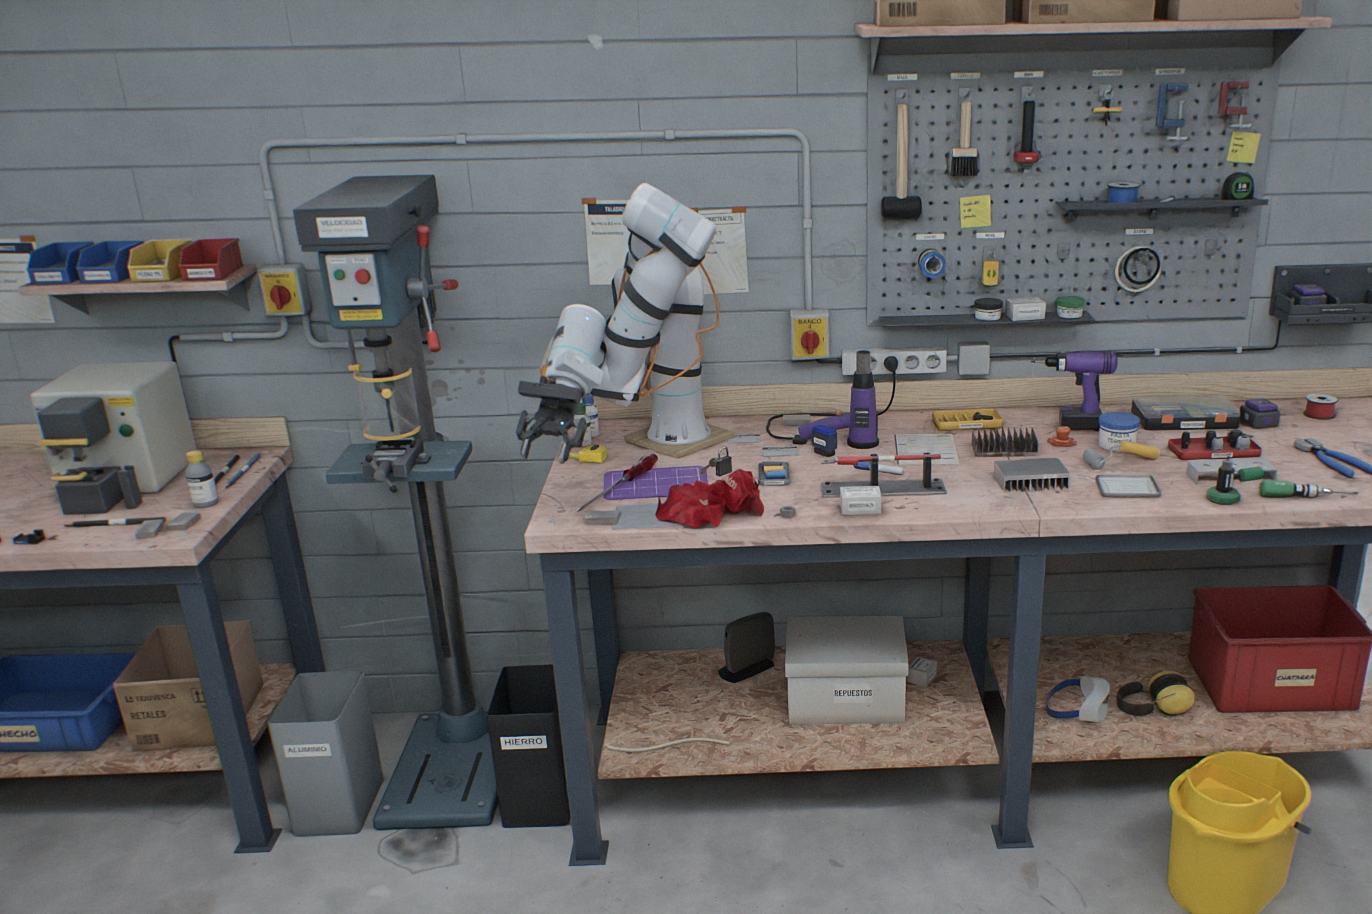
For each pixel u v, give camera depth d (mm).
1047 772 3352
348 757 3092
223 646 2910
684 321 2980
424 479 2921
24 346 3189
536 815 3157
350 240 2647
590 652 3621
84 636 3535
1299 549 3574
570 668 2824
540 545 2652
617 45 2949
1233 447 3025
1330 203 3169
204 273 2952
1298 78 3040
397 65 2949
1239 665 3175
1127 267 3199
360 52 2934
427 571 3274
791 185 3098
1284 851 2813
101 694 3192
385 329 2841
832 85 3004
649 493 2829
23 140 2985
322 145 3003
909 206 3053
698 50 2960
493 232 3116
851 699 3192
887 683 3171
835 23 2948
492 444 3347
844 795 3275
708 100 3007
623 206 3100
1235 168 3107
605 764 3078
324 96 2971
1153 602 3626
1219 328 3293
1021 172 3091
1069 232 3157
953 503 2754
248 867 3053
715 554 2715
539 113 3004
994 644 3585
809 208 3104
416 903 2924
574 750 2916
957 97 3012
